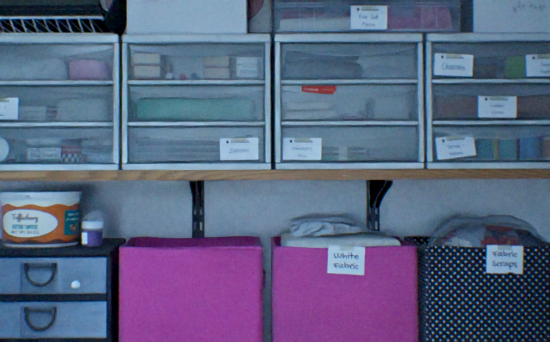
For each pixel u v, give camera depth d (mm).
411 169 1916
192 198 2191
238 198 2202
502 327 1905
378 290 1910
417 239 2169
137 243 2168
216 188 2203
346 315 1908
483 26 1952
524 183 2203
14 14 1932
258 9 2216
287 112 1953
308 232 1963
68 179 1915
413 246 1916
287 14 1940
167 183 2204
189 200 2202
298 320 1909
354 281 1910
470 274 1911
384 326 1908
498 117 2102
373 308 1909
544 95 1954
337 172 1915
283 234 2082
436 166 1920
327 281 1910
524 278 1911
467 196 2202
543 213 2201
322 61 1960
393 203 2202
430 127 1923
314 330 1906
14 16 1949
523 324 1906
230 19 1938
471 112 1945
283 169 1921
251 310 1912
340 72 1948
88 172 1915
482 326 1904
